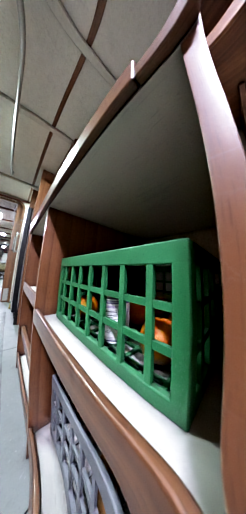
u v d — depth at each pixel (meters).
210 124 0.070
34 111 0.893
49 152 1.291
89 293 0.259
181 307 0.124
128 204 0.409
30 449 0.271
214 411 0.116
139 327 0.332
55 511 0.209
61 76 0.695
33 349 0.360
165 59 0.106
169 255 0.142
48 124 0.988
